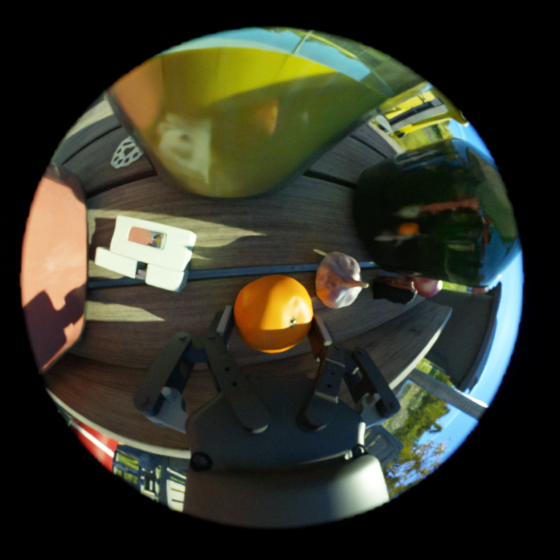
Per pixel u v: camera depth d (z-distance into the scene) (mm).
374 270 199
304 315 120
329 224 166
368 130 171
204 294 137
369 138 173
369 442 1021
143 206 105
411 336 169
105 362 101
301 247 159
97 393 53
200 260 132
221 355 71
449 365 478
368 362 81
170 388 53
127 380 96
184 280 120
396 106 496
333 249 172
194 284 133
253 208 139
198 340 88
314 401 50
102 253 82
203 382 129
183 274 112
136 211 104
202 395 111
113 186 93
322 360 101
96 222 85
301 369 154
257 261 148
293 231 154
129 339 115
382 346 169
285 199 147
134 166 90
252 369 157
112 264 88
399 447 543
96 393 52
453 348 497
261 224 144
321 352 106
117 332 109
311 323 134
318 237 164
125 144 75
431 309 239
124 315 111
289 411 52
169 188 111
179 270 109
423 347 134
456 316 544
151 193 106
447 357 525
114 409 51
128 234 90
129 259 94
